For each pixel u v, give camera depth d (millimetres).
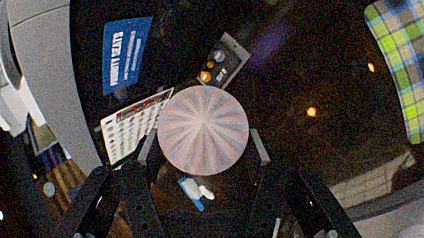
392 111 168
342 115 231
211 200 653
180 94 107
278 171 86
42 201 1612
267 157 97
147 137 106
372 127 202
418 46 95
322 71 223
